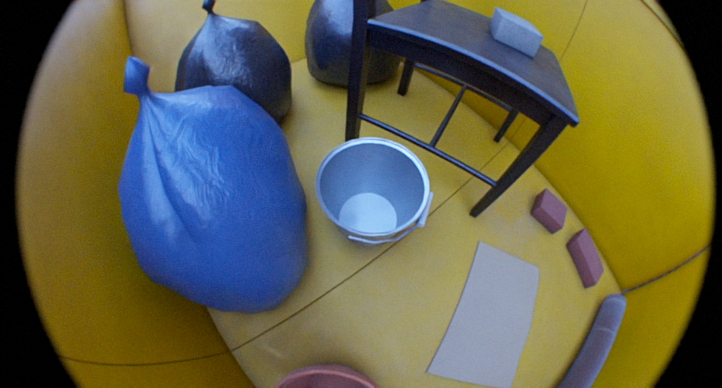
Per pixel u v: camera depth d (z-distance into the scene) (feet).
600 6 0.610
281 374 1.344
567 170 2.071
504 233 2.047
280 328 1.556
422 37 1.046
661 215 0.814
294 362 1.416
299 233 1.297
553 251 1.937
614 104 1.120
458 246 1.977
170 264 0.754
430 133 2.647
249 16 2.613
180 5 1.793
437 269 1.869
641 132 0.908
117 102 1.205
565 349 1.330
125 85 0.488
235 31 1.440
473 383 1.306
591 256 1.667
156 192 0.678
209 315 1.502
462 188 2.287
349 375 0.919
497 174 2.407
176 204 0.730
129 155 0.634
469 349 1.483
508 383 1.250
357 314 1.664
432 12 1.335
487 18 1.535
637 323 0.784
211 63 1.391
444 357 1.460
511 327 1.553
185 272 0.783
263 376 1.309
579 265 1.756
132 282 0.786
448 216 2.124
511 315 1.613
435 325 1.623
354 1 1.051
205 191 0.800
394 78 3.202
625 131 1.115
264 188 0.995
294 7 2.938
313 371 0.917
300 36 3.251
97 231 0.625
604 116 1.305
